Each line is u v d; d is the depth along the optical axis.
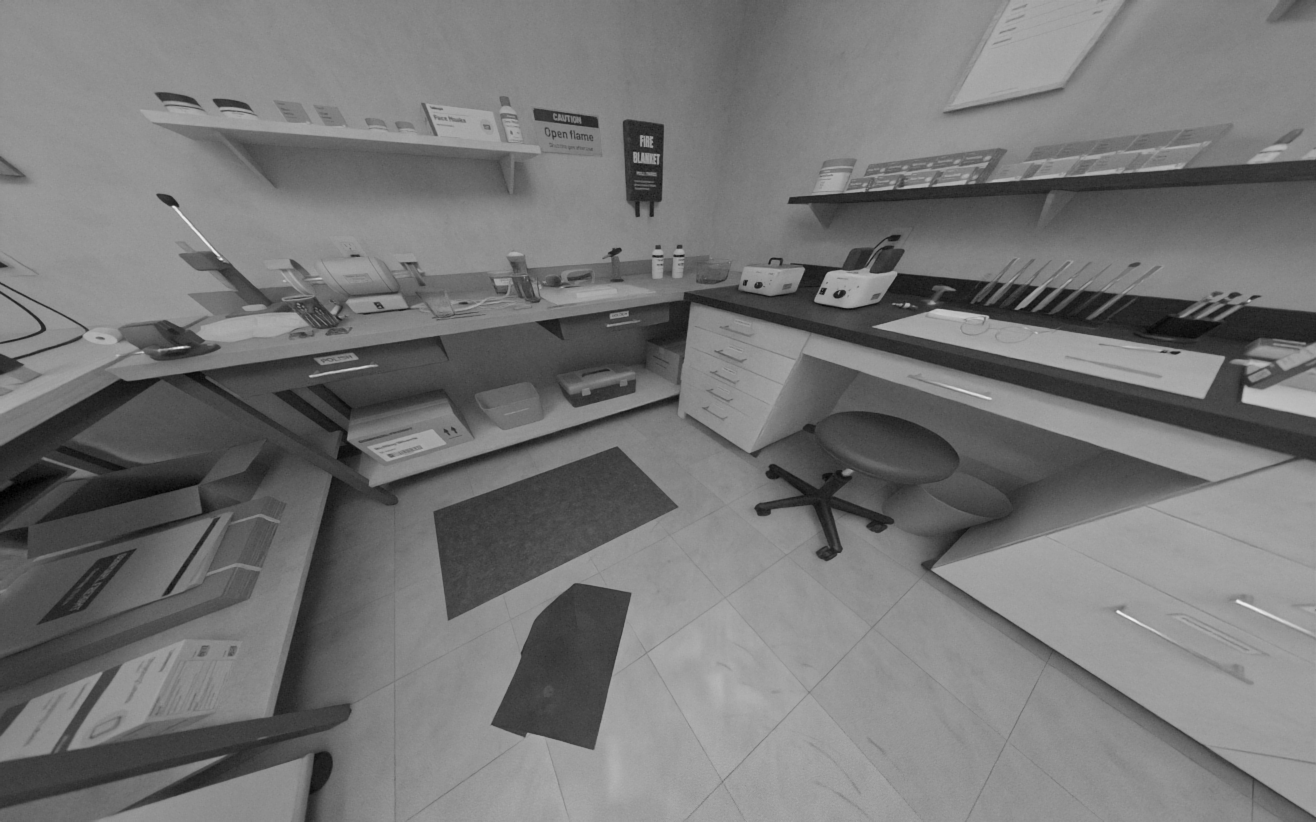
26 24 0.579
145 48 0.644
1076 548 0.615
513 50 0.885
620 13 0.936
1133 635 0.608
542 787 0.620
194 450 1.184
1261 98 0.543
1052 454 0.962
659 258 1.376
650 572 0.998
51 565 0.743
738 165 1.348
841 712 0.709
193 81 0.692
